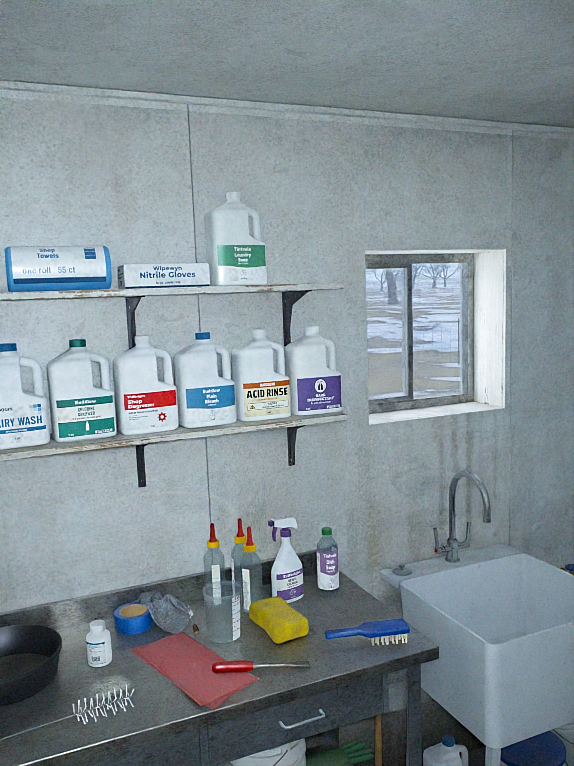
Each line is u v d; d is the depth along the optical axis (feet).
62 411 5.788
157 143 6.403
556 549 9.036
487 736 6.355
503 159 8.002
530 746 7.665
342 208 7.241
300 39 5.139
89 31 4.838
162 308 6.593
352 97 6.694
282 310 7.095
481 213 7.962
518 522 8.717
